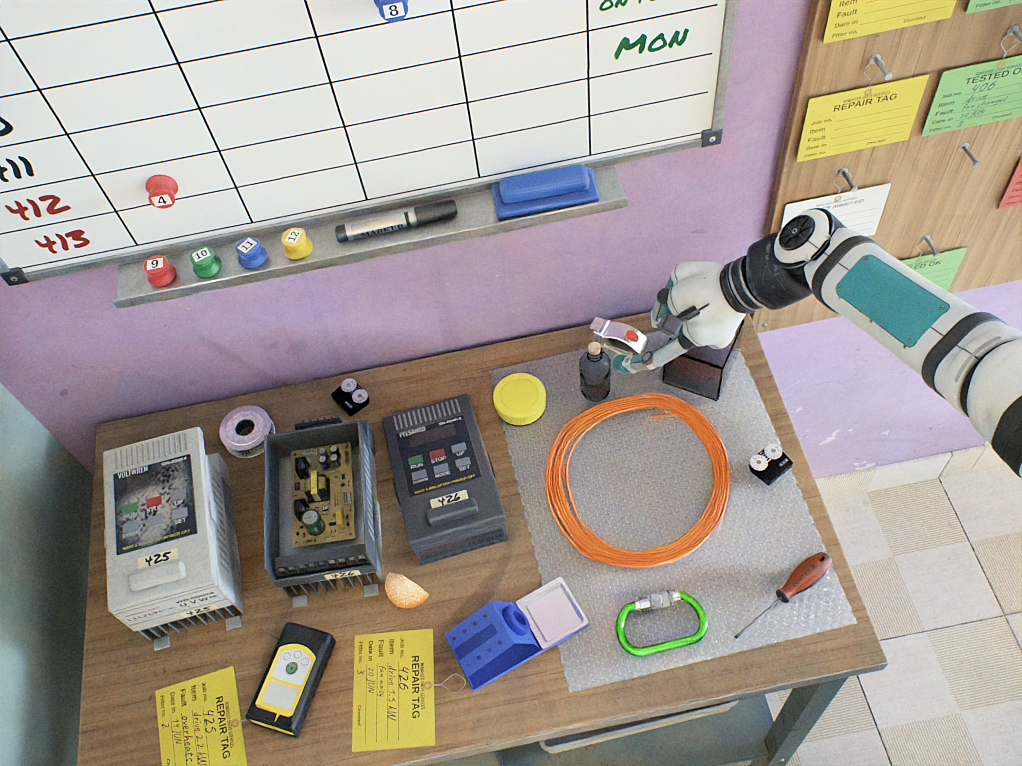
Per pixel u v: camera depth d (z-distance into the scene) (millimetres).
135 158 977
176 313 1202
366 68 936
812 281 955
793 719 1376
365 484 1155
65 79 889
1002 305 1535
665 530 1186
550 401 1296
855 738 1796
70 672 1283
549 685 1102
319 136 995
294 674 1103
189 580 1085
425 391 1322
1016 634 1867
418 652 1134
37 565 1252
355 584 1186
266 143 990
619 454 1245
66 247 1060
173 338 1241
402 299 1258
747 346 1312
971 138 1168
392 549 1206
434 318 1303
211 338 1254
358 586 1185
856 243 931
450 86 972
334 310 1252
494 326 1342
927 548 1970
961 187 1241
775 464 1196
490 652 1066
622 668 1104
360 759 1079
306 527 1146
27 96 897
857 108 1083
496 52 948
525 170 1086
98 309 1171
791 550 1158
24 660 1176
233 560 1180
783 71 1054
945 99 1096
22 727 1143
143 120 941
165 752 1102
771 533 1172
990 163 1212
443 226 1075
